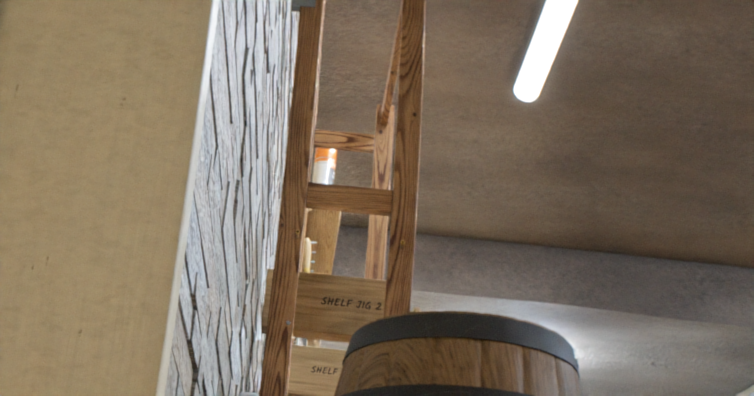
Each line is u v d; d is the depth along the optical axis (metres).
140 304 0.610
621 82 3.524
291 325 1.892
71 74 0.670
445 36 3.493
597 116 3.757
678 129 3.720
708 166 3.916
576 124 3.838
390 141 2.753
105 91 0.662
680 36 3.212
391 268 1.901
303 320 2.001
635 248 4.718
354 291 2.006
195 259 0.815
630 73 3.463
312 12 2.110
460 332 1.185
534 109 3.802
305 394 2.421
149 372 0.595
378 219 2.683
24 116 0.664
